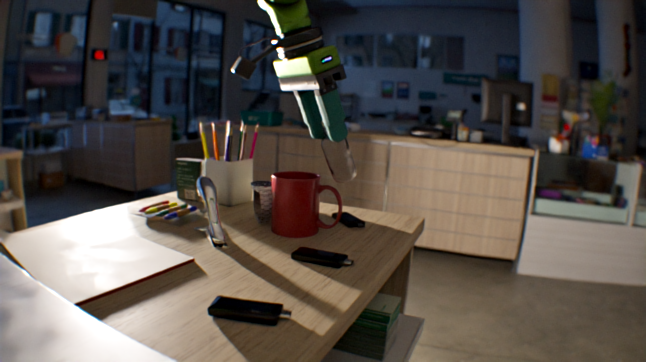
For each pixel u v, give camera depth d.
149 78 6.885
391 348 0.676
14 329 0.262
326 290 0.461
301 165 3.435
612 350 1.494
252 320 0.376
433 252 3.202
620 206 2.323
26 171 4.647
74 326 0.296
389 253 0.588
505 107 2.649
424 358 1.728
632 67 5.187
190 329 0.355
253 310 0.382
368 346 0.644
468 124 10.645
